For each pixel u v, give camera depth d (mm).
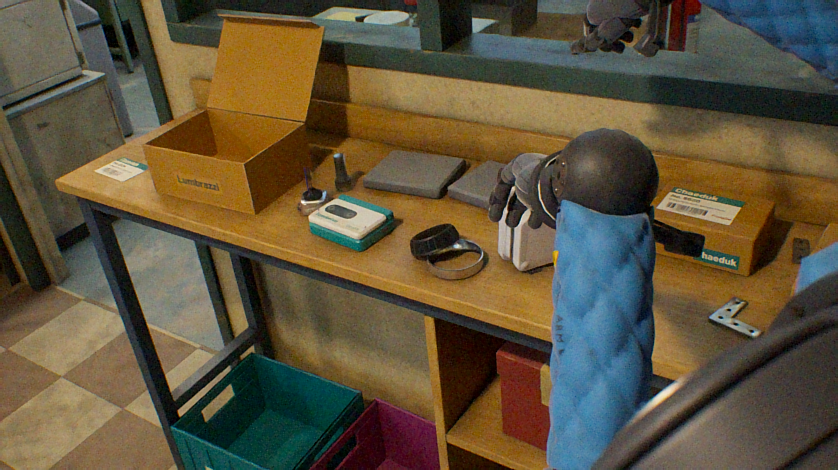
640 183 506
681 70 1138
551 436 518
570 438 492
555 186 538
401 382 1868
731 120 1109
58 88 2921
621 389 487
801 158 1081
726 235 998
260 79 1414
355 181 1358
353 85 1478
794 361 173
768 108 1065
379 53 1394
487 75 1290
